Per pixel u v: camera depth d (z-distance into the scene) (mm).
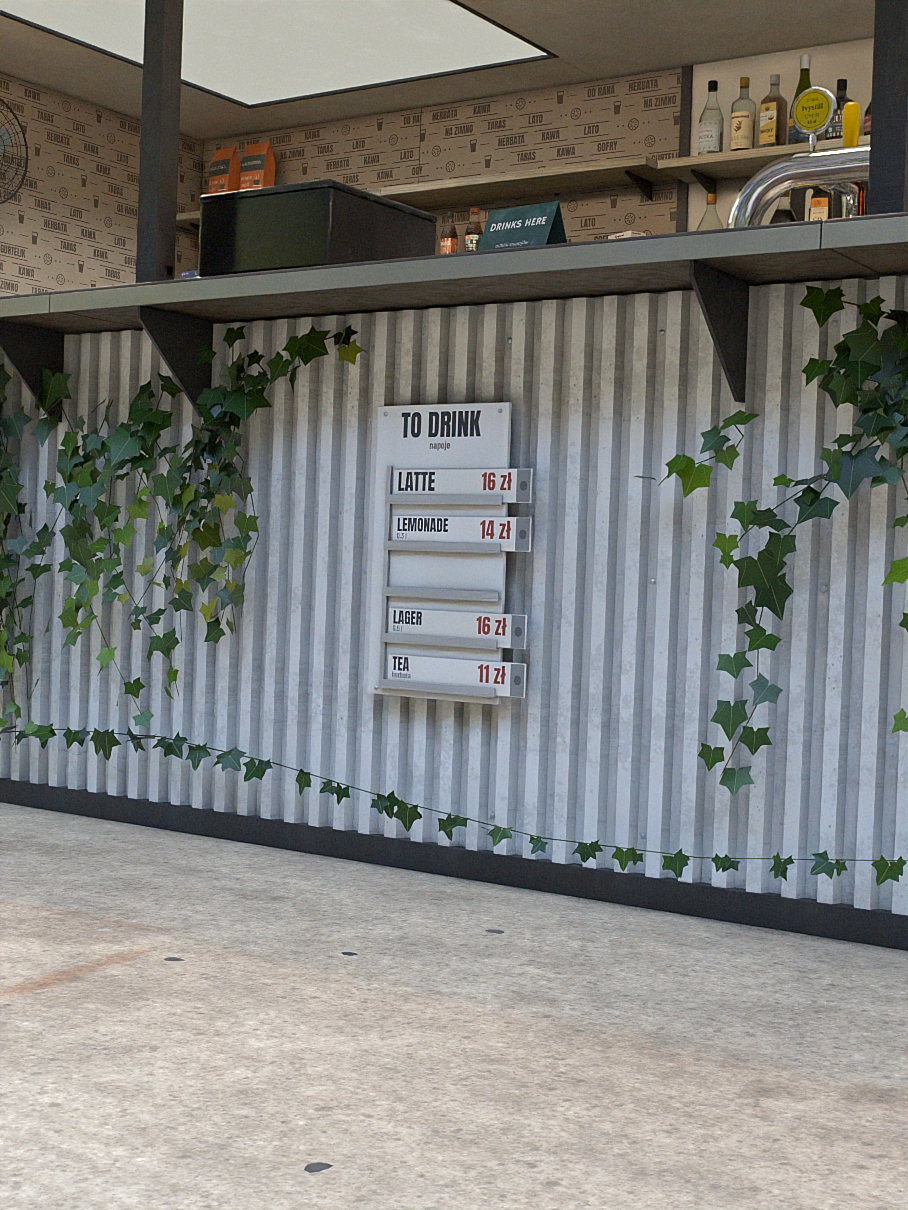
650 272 2641
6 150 5713
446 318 3044
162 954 2348
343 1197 1471
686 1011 2143
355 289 2909
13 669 3718
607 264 2566
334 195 3387
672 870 2692
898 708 2570
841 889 2621
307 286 2904
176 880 2890
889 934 2554
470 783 2998
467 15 5171
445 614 2970
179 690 3405
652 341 2803
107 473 3414
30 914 2574
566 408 2908
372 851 3119
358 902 2760
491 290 2868
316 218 3394
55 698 3613
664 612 2778
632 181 5541
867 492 2599
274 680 3259
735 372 2658
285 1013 2065
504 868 2953
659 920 2702
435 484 2983
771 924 2665
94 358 3561
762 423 2699
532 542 2948
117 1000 2096
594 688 2853
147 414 3340
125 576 3499
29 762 3690
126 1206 1431
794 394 2668
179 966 2283
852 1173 1574
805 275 2616
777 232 2407
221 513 3366
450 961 2370
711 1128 1690
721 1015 2129
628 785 2816
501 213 2807
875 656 2571
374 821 3133
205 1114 1677
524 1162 1574
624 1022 2080
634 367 2810
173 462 3313
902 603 2567
